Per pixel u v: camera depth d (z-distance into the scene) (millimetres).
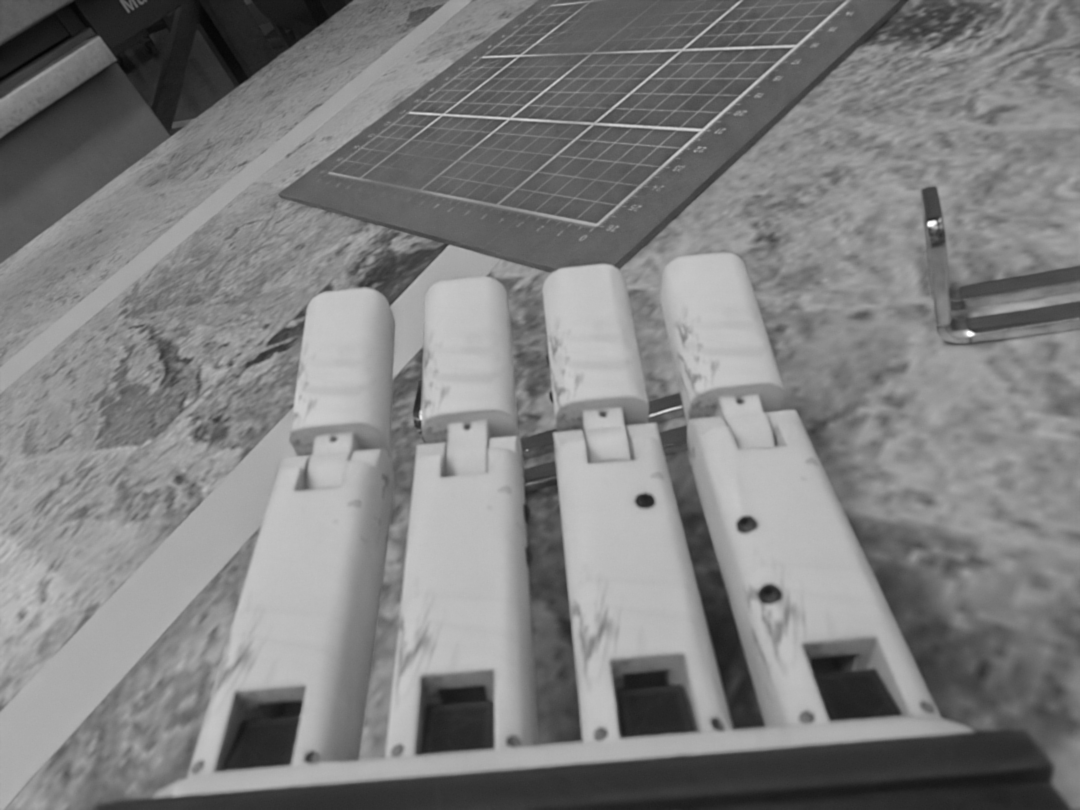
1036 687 106
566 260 225
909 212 184
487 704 84
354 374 121
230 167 446
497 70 369
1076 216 162
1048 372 139
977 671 110
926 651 114
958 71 217
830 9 271
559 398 117
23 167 724
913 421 143
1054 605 112
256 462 221
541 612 146
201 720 162
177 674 174
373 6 603
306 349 126
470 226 265
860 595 86
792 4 287
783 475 101
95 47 723
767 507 97
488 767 66
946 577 121
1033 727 103
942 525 127
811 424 152
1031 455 129
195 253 367
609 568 92
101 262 417
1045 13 220
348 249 299
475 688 93
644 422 120
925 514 129
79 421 288
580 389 116
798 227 197
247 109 530
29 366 349
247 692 85
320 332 127
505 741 77
